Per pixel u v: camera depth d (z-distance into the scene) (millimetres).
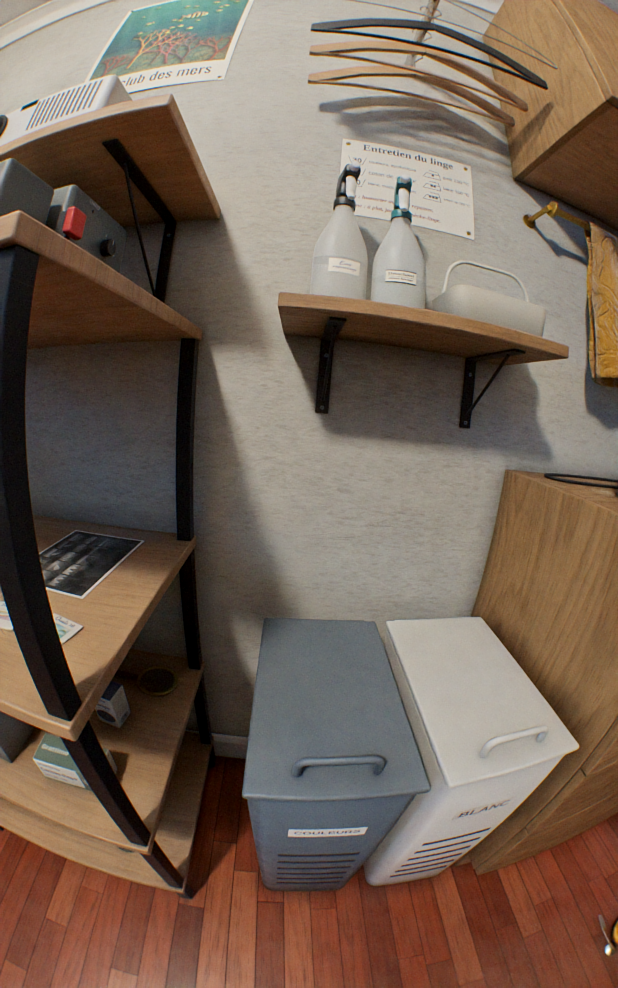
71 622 317
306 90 452
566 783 297
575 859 342
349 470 628
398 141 490
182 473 562
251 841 523
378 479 634
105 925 207
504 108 444
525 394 611
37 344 485
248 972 181
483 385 605
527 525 550
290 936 282
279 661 488
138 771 382
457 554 675
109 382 575
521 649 506
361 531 654
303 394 597
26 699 200
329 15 374
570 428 629
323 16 375
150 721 490
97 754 223
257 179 505
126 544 538
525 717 359
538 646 463
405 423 615
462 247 546
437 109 466
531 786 307
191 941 234
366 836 308
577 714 333
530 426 625
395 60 426
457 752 320
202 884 386
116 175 337
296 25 385
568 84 240
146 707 519
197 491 625
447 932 260
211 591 669
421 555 671
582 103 239
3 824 290
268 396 595
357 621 609
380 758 295
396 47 313
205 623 685
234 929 285
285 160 497
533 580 512
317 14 372
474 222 534
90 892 275
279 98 456
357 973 186
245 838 530
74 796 297
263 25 381
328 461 623
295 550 656
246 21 372
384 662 498
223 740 759
